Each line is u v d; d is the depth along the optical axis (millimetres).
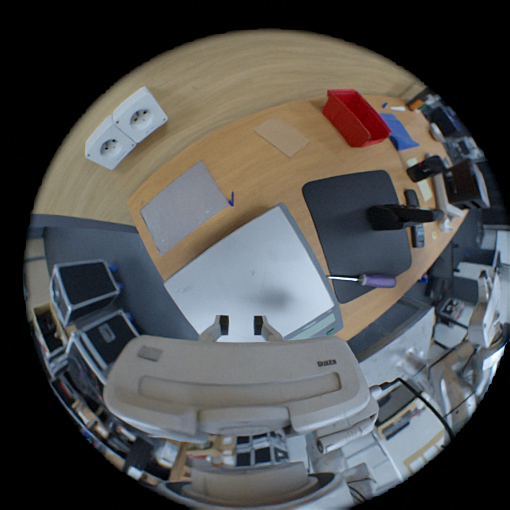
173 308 1218
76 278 605
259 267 207
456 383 127
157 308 1209
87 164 104
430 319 467
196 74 94
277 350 108
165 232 278
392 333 502
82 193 139
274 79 163
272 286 212
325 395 74
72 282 558
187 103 149
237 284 209
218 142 252
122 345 876
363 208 292
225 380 79
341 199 286
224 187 272
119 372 56
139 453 683
